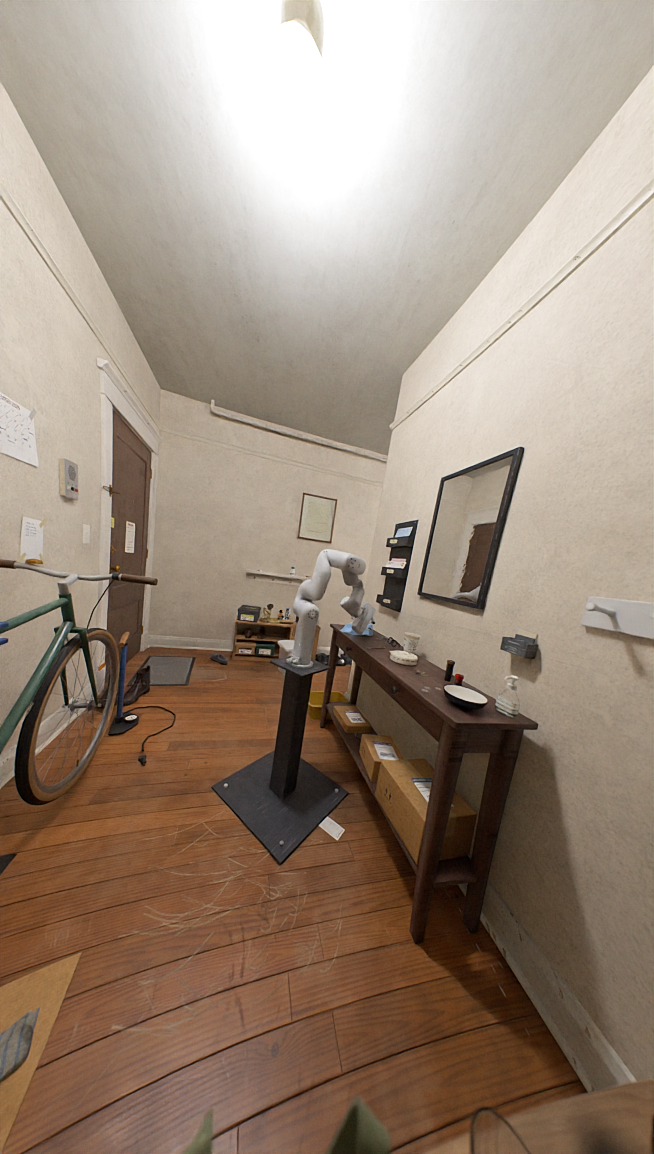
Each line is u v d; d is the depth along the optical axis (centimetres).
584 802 87.7
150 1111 72.4
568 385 105.0
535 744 100.7
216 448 317.3
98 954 90.8
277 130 102.0
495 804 100.6
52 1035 79.6
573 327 107.2
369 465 363.3
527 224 133.7
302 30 94.7
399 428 216.7
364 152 120.0
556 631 97.6
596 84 106.6
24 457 131.3
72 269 161.0
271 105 99.8
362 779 170.6
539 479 109.2
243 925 99.1
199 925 97.9
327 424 311.0
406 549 188.6
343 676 327.6
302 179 109.7
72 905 100.3
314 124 100.7
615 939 82.2
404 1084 79.3
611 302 98.3
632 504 84.2
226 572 342.1
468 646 131.5
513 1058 86.9
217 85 114.4
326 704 212.6
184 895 104.7
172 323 210.7
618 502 87.0
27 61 123.6
